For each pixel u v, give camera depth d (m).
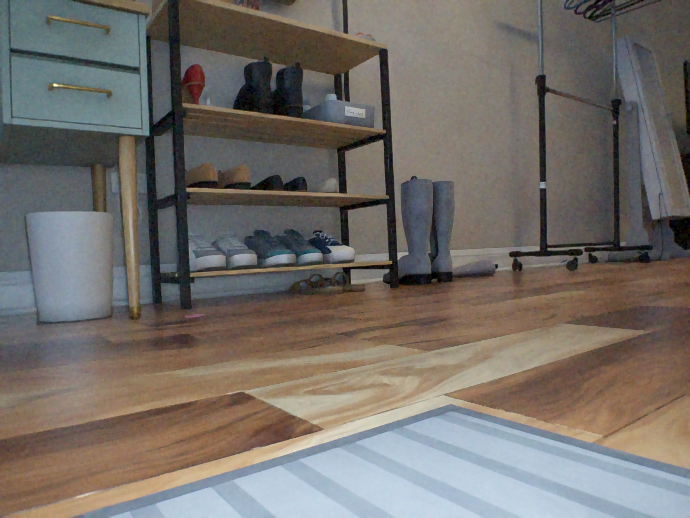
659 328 0.738
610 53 3.557
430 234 2.090
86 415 0.441
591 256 3.126
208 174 1.466
